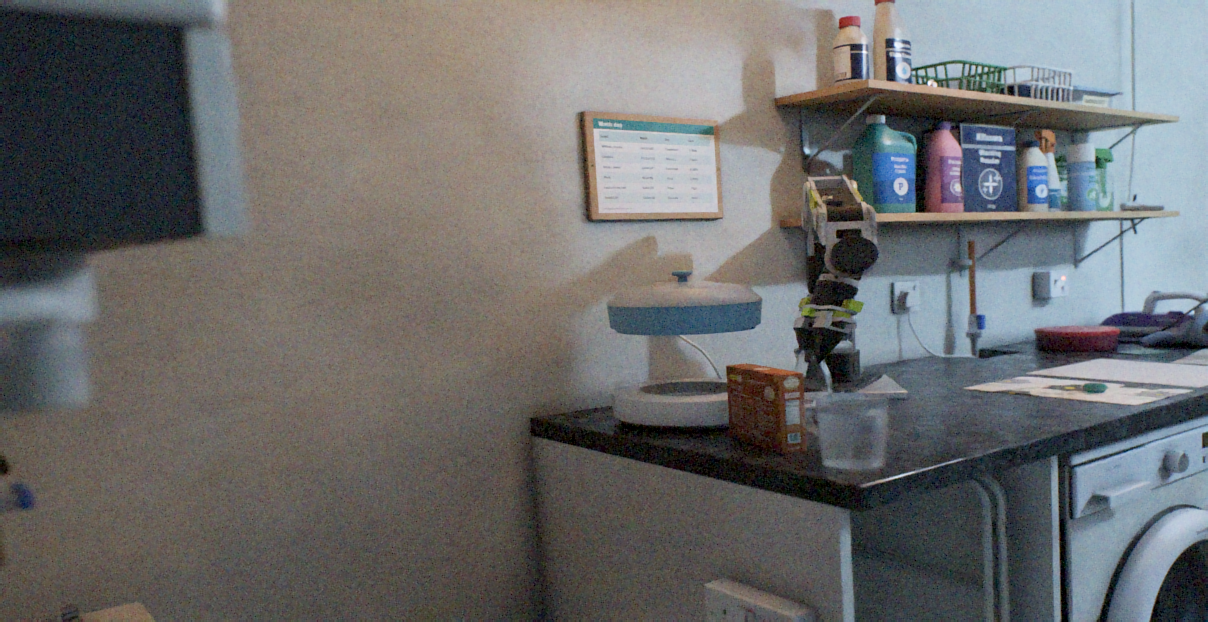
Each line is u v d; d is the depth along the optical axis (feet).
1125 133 8.793
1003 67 6.518
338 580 4.497
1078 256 8.353
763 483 3.756
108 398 3.892
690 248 5.716
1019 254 7.824
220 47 1.489
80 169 1.387
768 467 3.729
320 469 4.426
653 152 5.468
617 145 5.315
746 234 5.986
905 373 6.248
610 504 4.588
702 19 5.705
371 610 4.600
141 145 1.434
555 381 5.179
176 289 4.030
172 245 4.014
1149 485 4.617
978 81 6.403
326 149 4.387
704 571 4.093
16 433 3.707
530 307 5.068
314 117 4.349
